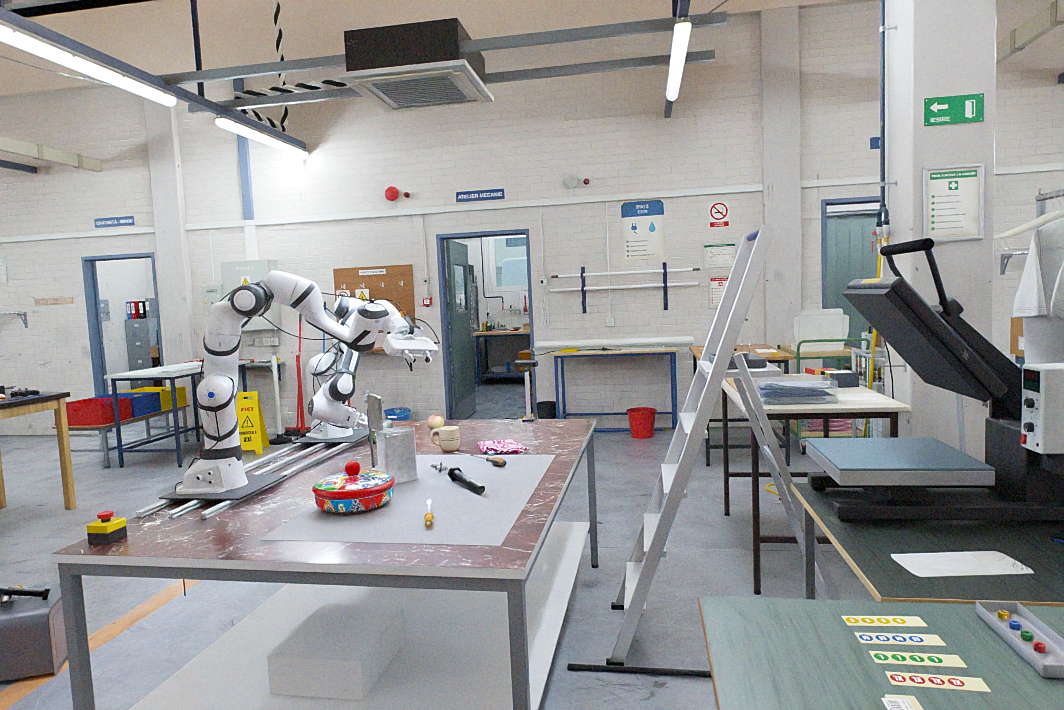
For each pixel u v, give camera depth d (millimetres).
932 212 2980
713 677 1041
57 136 7792
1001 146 6193
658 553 2470
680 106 6627
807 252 6553
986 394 1740
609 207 6827
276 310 7437
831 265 10776
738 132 6559
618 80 6702
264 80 7315
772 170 6454
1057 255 2231
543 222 6951
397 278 7249
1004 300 6303
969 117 2925
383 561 1655
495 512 1991
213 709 1984
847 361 10866
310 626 2215
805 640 1133
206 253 7612
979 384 1741
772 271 6537
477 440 3023
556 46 6772
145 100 7471
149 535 1929
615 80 6707
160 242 7596
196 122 7490
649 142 6706
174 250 7576
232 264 7365
